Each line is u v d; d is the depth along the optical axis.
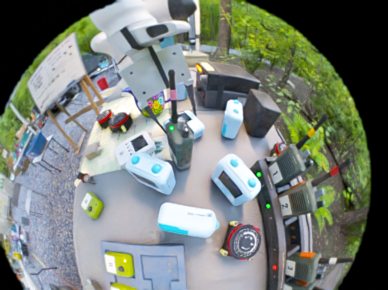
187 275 0.197
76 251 0.213
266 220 0.210
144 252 0.200
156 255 0.198
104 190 0.275
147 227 0.239
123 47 0.077
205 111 0.354
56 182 1.185
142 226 0.240
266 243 0.204
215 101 0.327
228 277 0.187
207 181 0.267
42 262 0.636
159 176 0.185
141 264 0.193
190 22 0.414
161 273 0.191
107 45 0.150
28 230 0.839
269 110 0.201
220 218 0.237
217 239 0.221
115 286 0.161
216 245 0.217
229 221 0.233
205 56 0.473
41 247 0.765
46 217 0.981
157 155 0.298
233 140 0.305
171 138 0.191
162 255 0.198
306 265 0.082
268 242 0.195
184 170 0.274
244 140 0.304
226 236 0.222
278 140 0.303
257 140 0.303
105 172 0.293
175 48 0.112
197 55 0.467
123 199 0.264
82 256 0.209
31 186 1.258
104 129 0.361
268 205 0.202
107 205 0.260
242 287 0.171
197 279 0.192
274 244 0.172
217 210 0.243
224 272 0.193
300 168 0.129
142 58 0.114
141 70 0.134
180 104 0.376
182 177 0.274
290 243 0.174
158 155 0.298
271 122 0.234
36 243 0.772
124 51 0.085
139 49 0.090
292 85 1.868
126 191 0.270
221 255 0.208
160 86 0.176
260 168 0.221
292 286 0.091
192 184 0.267
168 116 0.351
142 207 0.255
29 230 0.843
